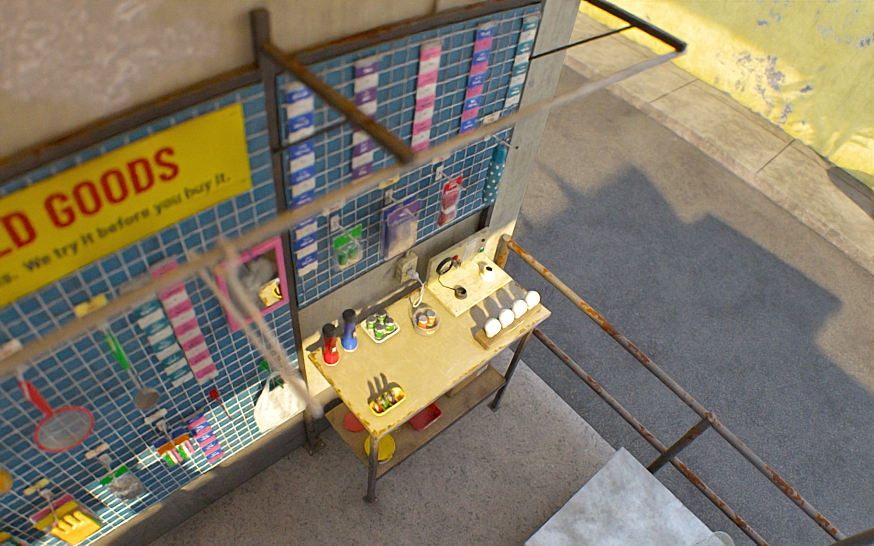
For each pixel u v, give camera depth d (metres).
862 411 3.104
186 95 1.035
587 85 1.124
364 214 1.705
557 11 1.714
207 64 1.057
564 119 4.773
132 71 0.955
